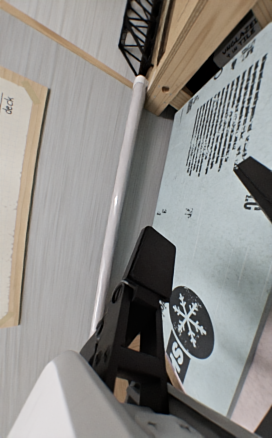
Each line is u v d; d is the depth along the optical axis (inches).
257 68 8.52
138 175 19.76
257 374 6.96
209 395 8.10
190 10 8.59
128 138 15.73
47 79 13.22
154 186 21.31
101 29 14.44
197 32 9.37
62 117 14.40
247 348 6.80
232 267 8.32
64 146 14.97
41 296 16.28
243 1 7.46
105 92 15.92
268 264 6.65
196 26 9.05
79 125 15.29
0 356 15.09
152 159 20.38
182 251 12.86
